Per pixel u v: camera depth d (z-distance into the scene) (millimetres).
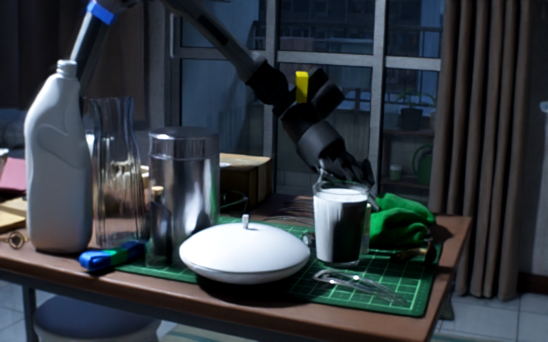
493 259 2745
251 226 877
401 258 932
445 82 2702
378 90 3079
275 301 804
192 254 825
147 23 3400
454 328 2533
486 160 2692
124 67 3320
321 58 3157
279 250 823
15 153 3558
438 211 2815
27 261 902
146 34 3413
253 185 1214
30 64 3599
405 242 1009
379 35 3034
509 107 2628
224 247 817
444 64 2696
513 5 2541
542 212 2827
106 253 892
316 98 1138
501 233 2890
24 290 1580
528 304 2766
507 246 2717
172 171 907
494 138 2668
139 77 3313
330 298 808
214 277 801
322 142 1105
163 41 3384
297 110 1146
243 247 815
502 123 2641
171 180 910
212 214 943
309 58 3179
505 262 2733
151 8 3377
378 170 3187
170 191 913
